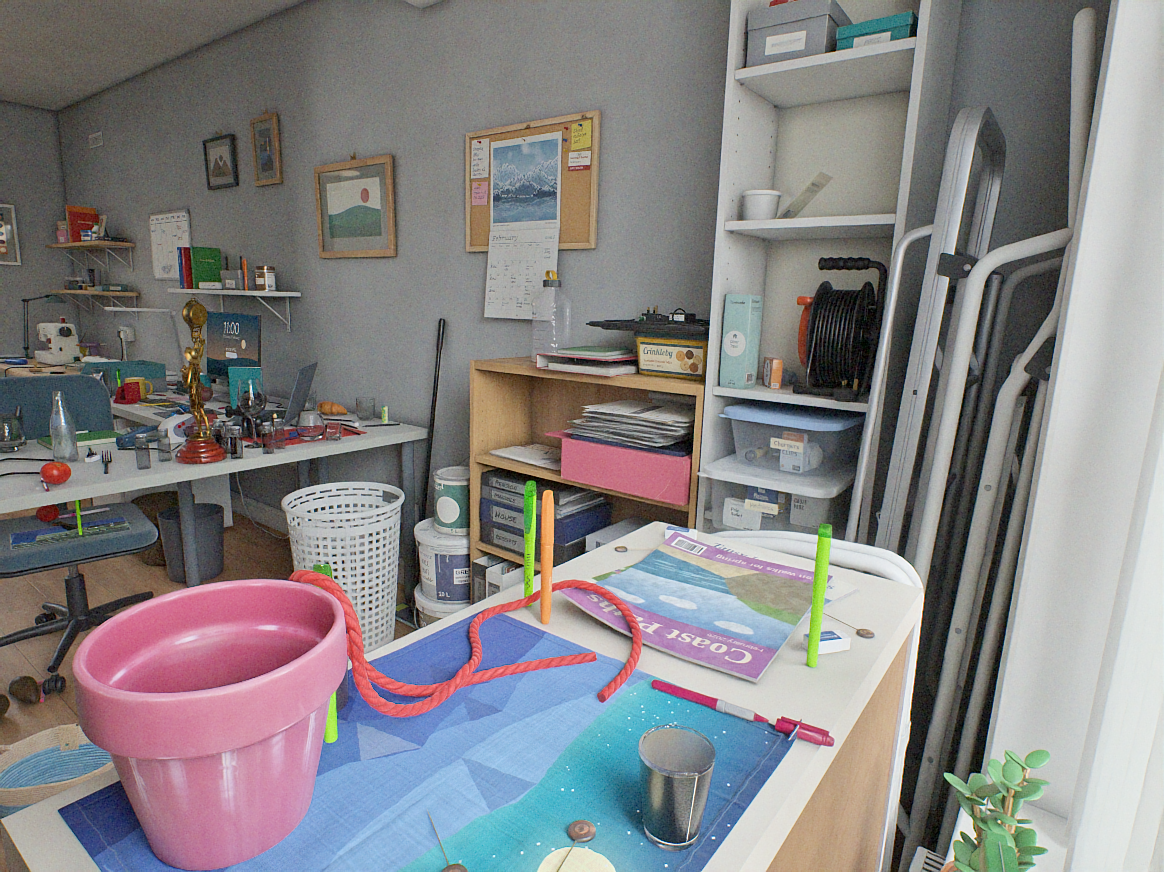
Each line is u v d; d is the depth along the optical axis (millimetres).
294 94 2923
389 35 2508
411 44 2444
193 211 3632
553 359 1923
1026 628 916
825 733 499
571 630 669
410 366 2703
